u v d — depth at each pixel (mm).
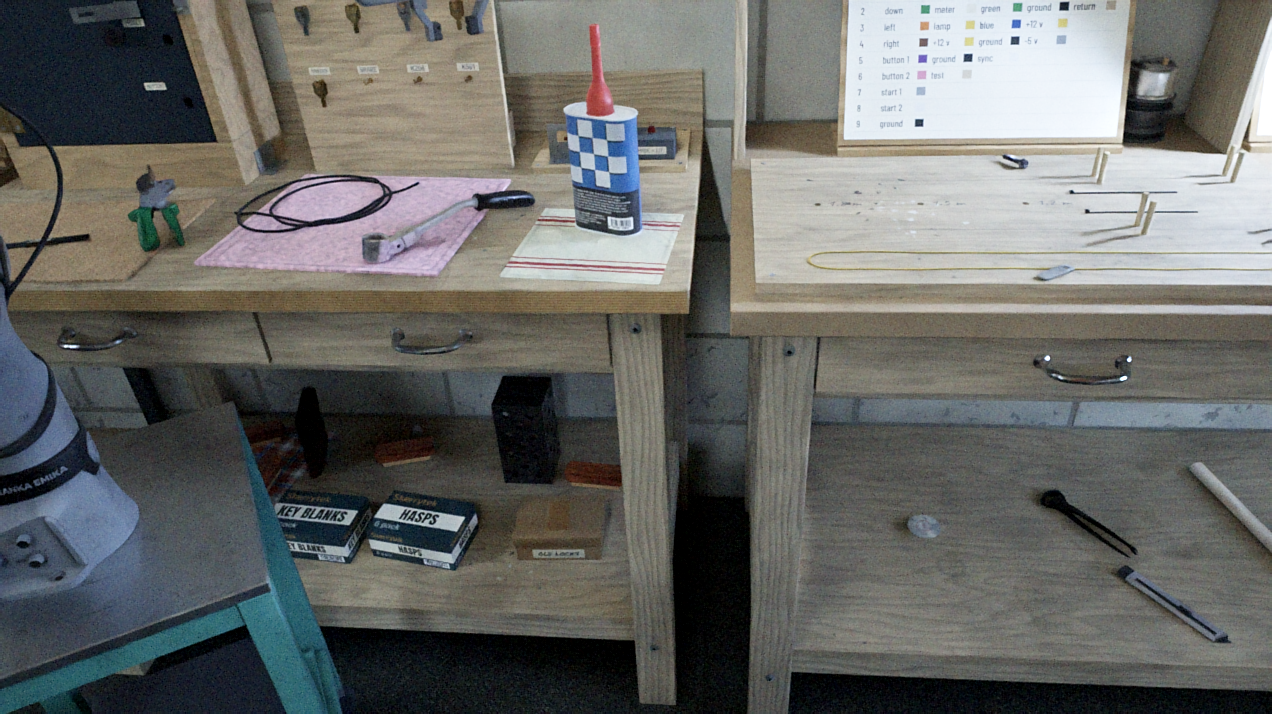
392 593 1566
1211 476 1677
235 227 1293
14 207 1392
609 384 1907
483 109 1379
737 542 1938
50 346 1265
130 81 1343
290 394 2006
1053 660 1384
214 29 1331
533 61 1530
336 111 1403
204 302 1146
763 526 1264
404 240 1170
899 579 1535
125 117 1377
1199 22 1394
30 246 1256
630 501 1329
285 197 1363
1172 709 1545
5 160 1570
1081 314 983
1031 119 1366
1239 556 1537
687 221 1231
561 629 1532
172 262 1205
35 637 905
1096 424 1847
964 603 1484
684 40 1486
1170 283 991
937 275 1032
